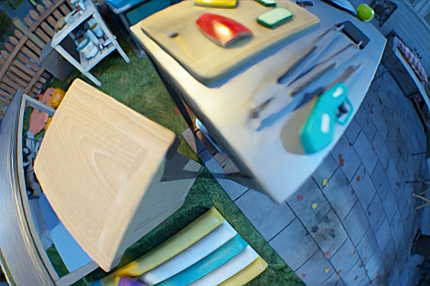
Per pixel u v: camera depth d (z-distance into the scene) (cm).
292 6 21.1
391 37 82.9
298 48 19.3
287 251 84.0
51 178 24.0
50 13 73.7
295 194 94.7
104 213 22.0
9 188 15.8
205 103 17.1
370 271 62.9
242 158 15.5
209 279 71.5
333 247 80.2
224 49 17.3
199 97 17.4
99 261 19.3
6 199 14.7
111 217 21.9
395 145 96.1
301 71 16.6
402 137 97.8
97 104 28.0
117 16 110.6
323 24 21.9
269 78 17.7
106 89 125.4
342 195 91.0
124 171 23.9
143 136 25.4
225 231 80.2
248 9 20.2
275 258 83.6
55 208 22.0
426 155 82.6
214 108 16.9
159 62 19.6
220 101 17.1
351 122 105.8
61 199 22.6
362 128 103.8
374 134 101.6
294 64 15.9
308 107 16.6
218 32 16.5
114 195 22.9
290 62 18.5
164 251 76.7
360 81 17.7
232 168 77.1
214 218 82.5
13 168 18.8
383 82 118.7
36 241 16.2
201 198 97.7
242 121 16.4
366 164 95.1
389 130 101.2
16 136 23.4
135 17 93.9
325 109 14.1
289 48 19.3
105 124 26.5
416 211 67.2
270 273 80.3
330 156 99.6
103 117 26.9
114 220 21.7
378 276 56.6
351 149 99.7
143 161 24.3
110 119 26.7
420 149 88.8
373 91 114.5
